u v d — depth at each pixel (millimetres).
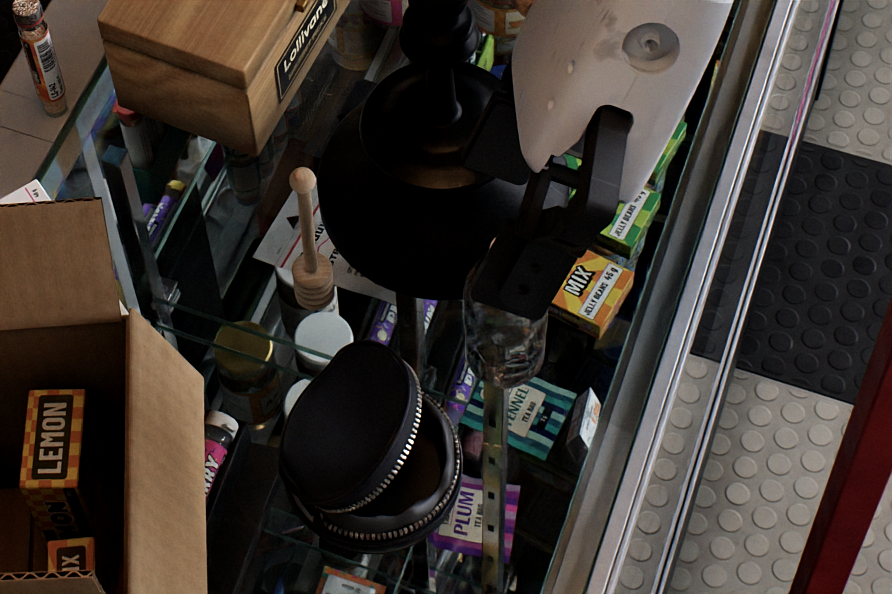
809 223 2018
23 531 882
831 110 2105
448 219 930
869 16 2180
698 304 920
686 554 1807
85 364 801
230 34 961
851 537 1393
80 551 778
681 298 923
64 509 793
